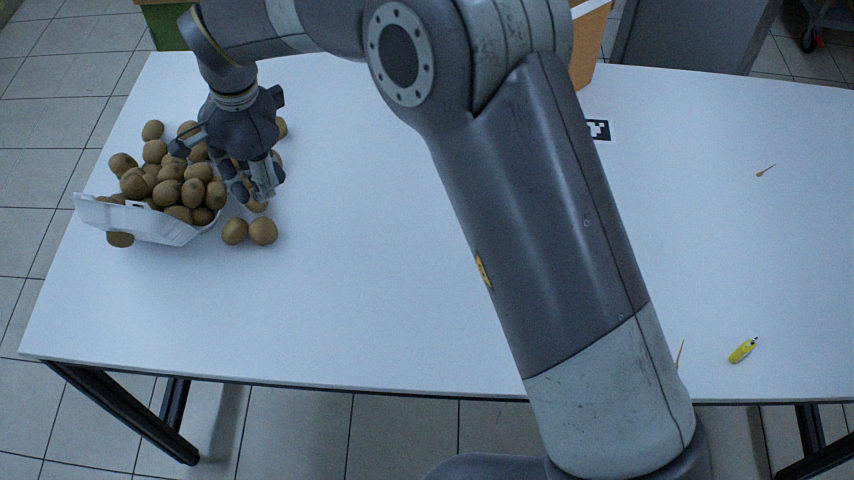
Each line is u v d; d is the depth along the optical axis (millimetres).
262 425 1644
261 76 1266
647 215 1058
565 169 320
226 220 1053
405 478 1565
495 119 314
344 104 1214
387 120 1188
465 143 324
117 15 2742
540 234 322
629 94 1234
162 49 1465
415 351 916
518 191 320
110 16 2740
